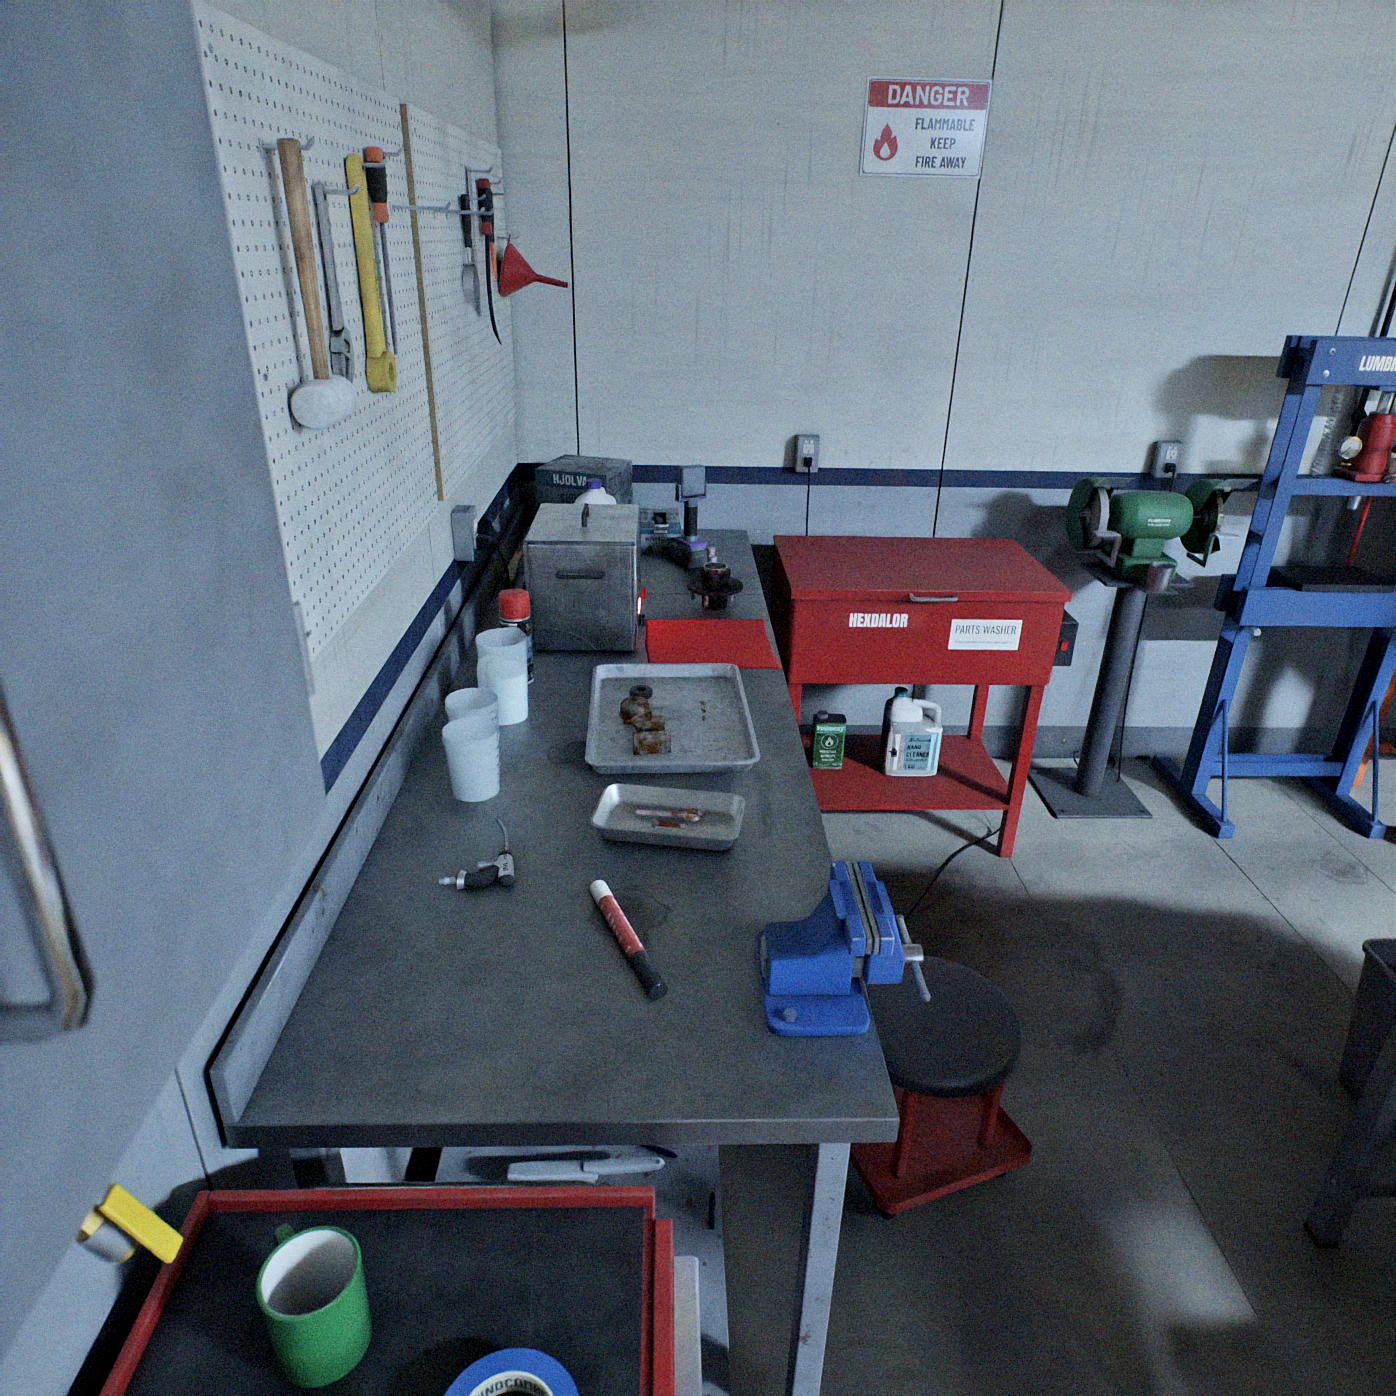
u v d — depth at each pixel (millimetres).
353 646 1526
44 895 227
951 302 3005
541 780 1739
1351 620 3093
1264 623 3089
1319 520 3346
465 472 2237
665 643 2326
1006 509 3295
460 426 2180
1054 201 2891
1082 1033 2432
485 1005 1231
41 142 281
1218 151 2847
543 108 2749
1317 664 3586
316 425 1194
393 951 1319
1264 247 2963
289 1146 1076
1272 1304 1819
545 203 2853
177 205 359
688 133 2786
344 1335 799
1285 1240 1937
